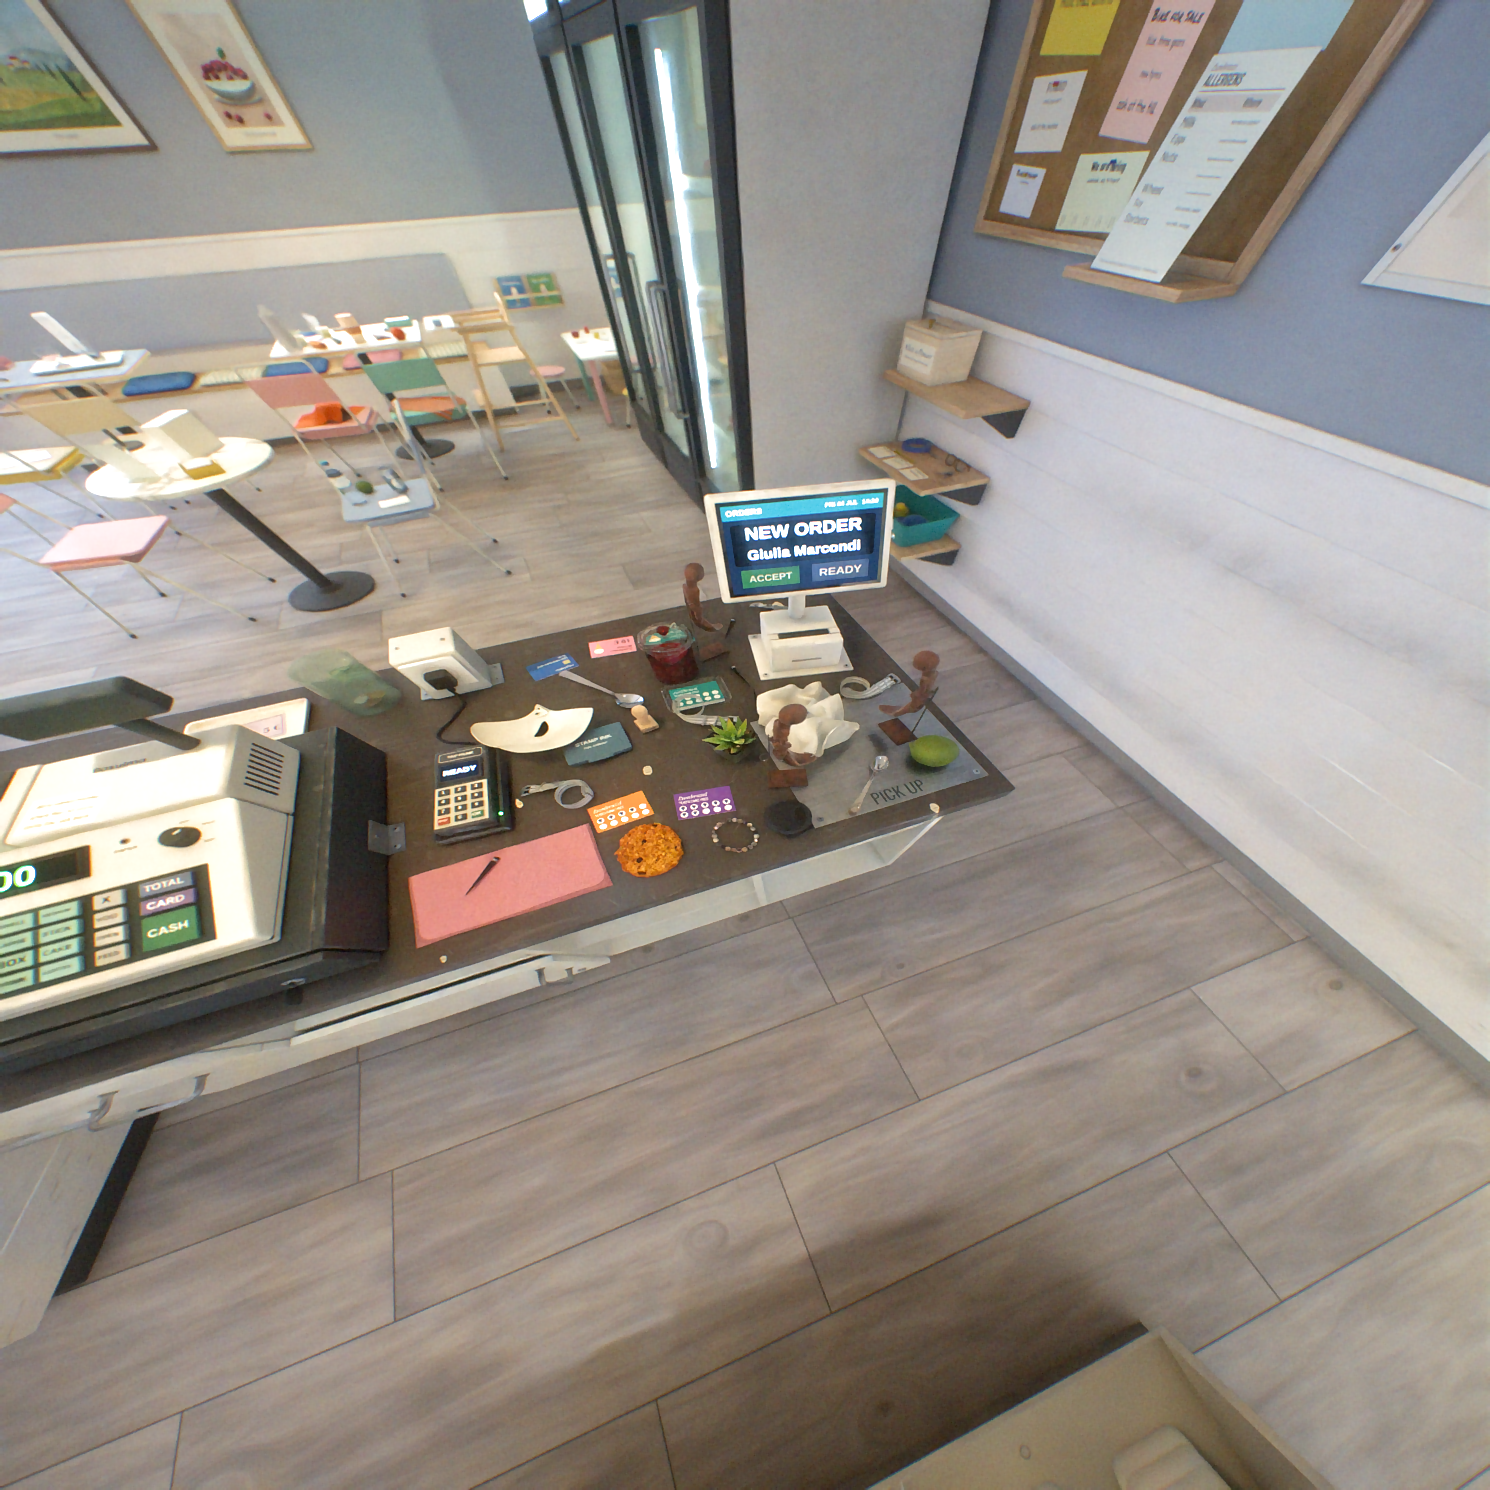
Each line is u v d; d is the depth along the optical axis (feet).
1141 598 4.692
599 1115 3.925
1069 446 4.685
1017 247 4.354
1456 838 3.418
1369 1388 3.018
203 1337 3.258
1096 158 3.566
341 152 9.457
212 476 6.009
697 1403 3.044
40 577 8.820
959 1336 3.183
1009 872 5.064
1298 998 4.307
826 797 2.427
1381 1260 3.343
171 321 10.535
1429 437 2.804
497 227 10.913
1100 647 5.333
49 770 1.863
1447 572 2.945
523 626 7.660
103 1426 3.045
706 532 9.207
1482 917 3.474
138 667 7.295
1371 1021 4.190
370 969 1.994
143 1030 1.797
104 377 8.555
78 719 1.618
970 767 2.515
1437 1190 3.546
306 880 1.892
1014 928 4.724
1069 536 5.094
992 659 6.968
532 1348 3.195
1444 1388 3.011
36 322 10.001
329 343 9.419
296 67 8.563
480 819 2.251
